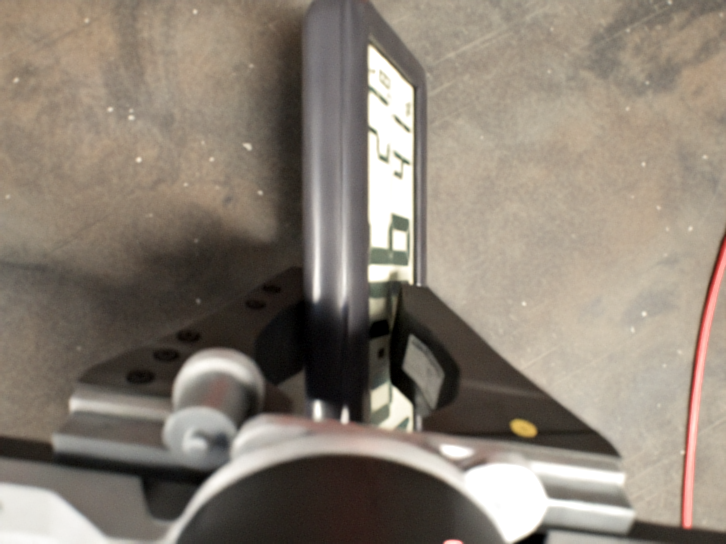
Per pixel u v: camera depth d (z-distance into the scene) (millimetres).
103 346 232
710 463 254
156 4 229
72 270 230
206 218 233
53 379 231
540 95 242
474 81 239
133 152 230
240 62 232
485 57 239
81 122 228
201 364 109
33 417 231
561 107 243
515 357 245
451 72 239
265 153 234
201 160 232
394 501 79
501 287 244
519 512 97
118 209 230
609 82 244
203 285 234
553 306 246
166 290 233
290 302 165
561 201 244
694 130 248
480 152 241
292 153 235
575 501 112
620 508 112
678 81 246
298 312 167
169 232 232
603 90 244
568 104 243
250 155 234
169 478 108
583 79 243
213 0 230
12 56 225
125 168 230
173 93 230
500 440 121
